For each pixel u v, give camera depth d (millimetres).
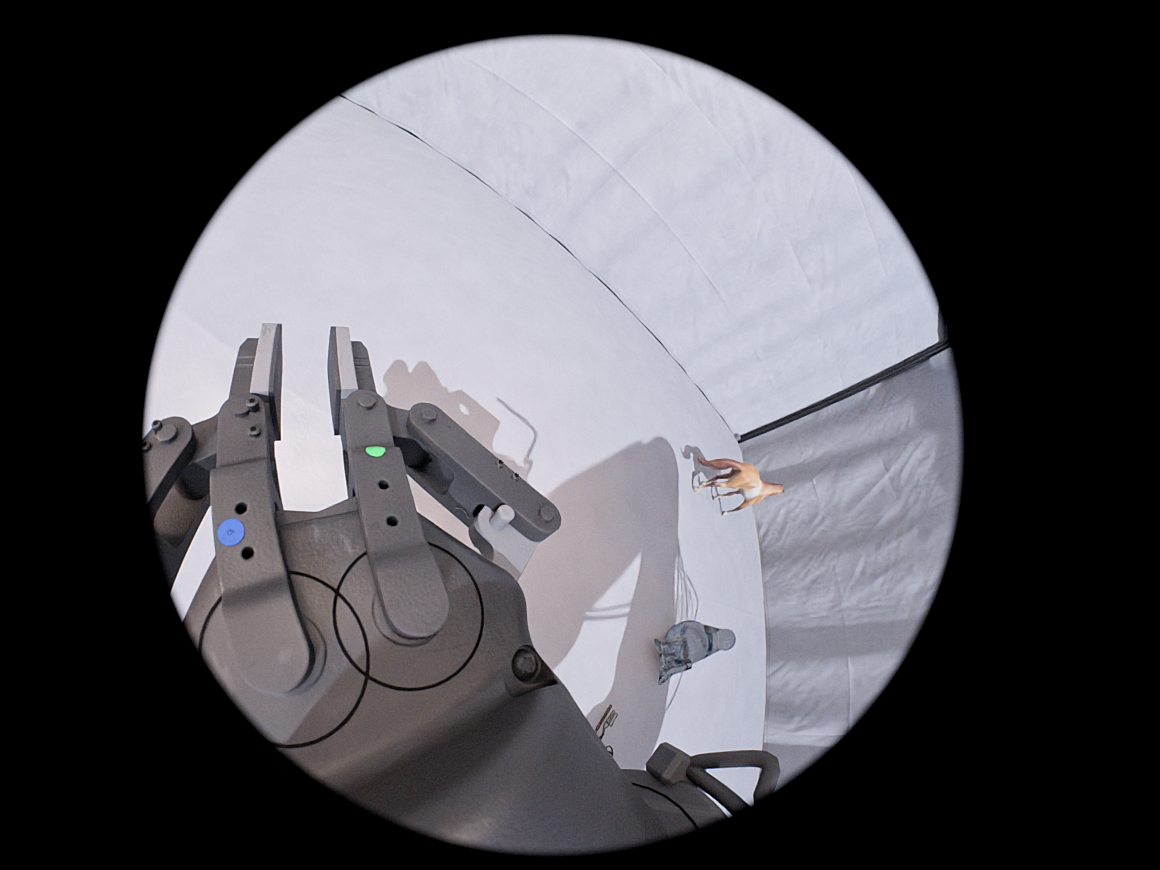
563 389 388
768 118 280
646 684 283
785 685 474
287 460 159
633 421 482
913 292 394
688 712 308
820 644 469
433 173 403
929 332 436
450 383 274
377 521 52
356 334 224
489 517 83
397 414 84
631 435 459
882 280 417
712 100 294
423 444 82
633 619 312
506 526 84
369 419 71
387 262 272
